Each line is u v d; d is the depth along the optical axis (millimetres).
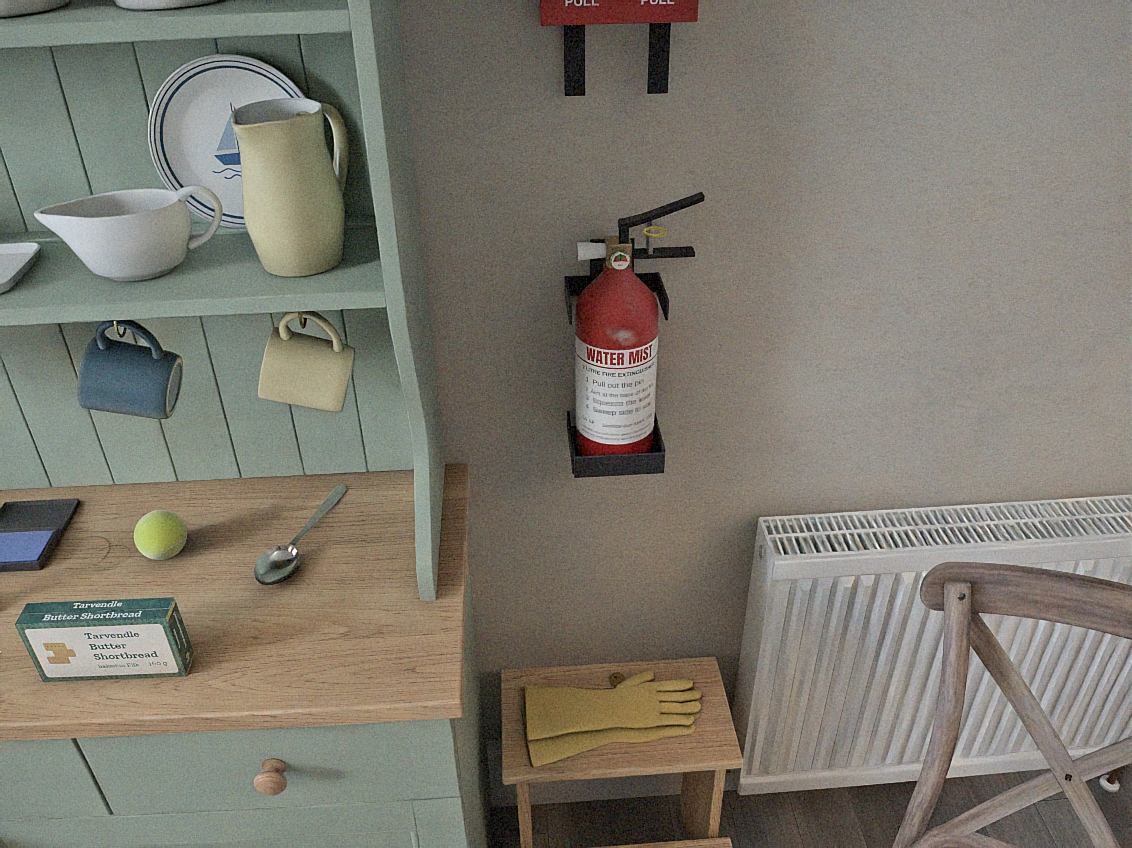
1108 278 1327
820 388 1398
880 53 1130
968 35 1124
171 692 1038
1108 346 1392
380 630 1116
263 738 1061
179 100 1056
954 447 1479
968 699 1627
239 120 959
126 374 1024
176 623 1032
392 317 993
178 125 1072
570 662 1692
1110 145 1214
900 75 1146
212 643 1100
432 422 1228
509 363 1336
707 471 1470
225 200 1117
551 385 1362
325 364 1040
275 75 1044
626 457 1283
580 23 1045
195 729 1023
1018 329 1364
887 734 1664
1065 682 1636
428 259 1239
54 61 1035
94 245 961
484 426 1393
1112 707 1674
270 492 1343
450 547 1239
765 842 1814
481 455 1422
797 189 1221
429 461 1162
